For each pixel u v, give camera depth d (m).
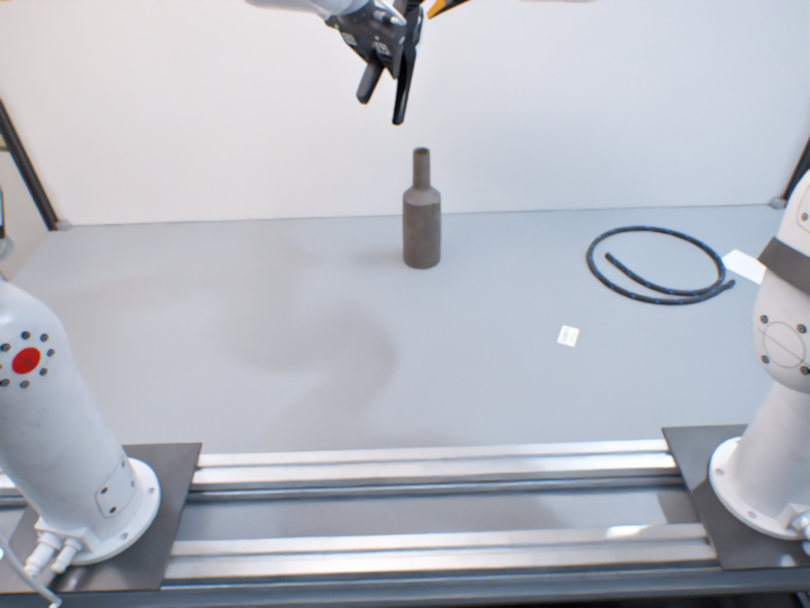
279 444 0.762
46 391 0.478
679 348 0.880
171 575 0.591
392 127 1.065
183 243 1.126
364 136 1.075
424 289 1.002
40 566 0.564
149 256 1.095
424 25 0.952
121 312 0.972
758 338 0.468
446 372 0.853
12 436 0.479
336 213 1.182
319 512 0.686
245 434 0.775
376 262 1.065
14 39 0.949
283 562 0.600
